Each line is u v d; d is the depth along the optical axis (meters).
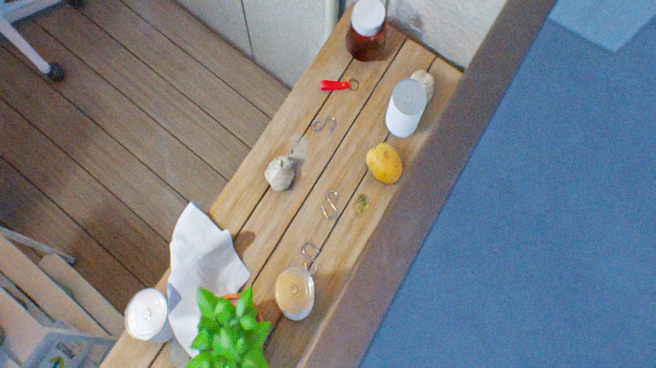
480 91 0.688
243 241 1.042
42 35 2.111
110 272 1.772
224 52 2.073
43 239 1.818
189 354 0.968
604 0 5.071
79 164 1.926
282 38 1.738
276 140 1.120
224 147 1.926
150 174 1.894
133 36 2.105
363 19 1.072
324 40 1.460
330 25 1.369
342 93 1.157
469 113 0.677
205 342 0.755
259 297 1.002
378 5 1.083
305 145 1.114
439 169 0.651
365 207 1.058
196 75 2.038
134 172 1.898
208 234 1.033
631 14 5.029
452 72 1.169
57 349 1.224
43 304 1.276
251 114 1.973
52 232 1.826
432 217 0.629
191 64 2.056
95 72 2.050
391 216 0.630
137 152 1.926
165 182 1.894
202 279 0.950
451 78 1.164
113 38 2.114
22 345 0.947
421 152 0.660
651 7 4.892
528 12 0.729
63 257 1.703
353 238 1.039
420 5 1.144
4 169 1.912
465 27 1.101
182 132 1.951
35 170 1.908
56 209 1.855
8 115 1.988
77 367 1.224
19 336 0.952
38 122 1.976
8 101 2.008
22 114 1.989
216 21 2.034
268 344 0.972
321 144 1.114
